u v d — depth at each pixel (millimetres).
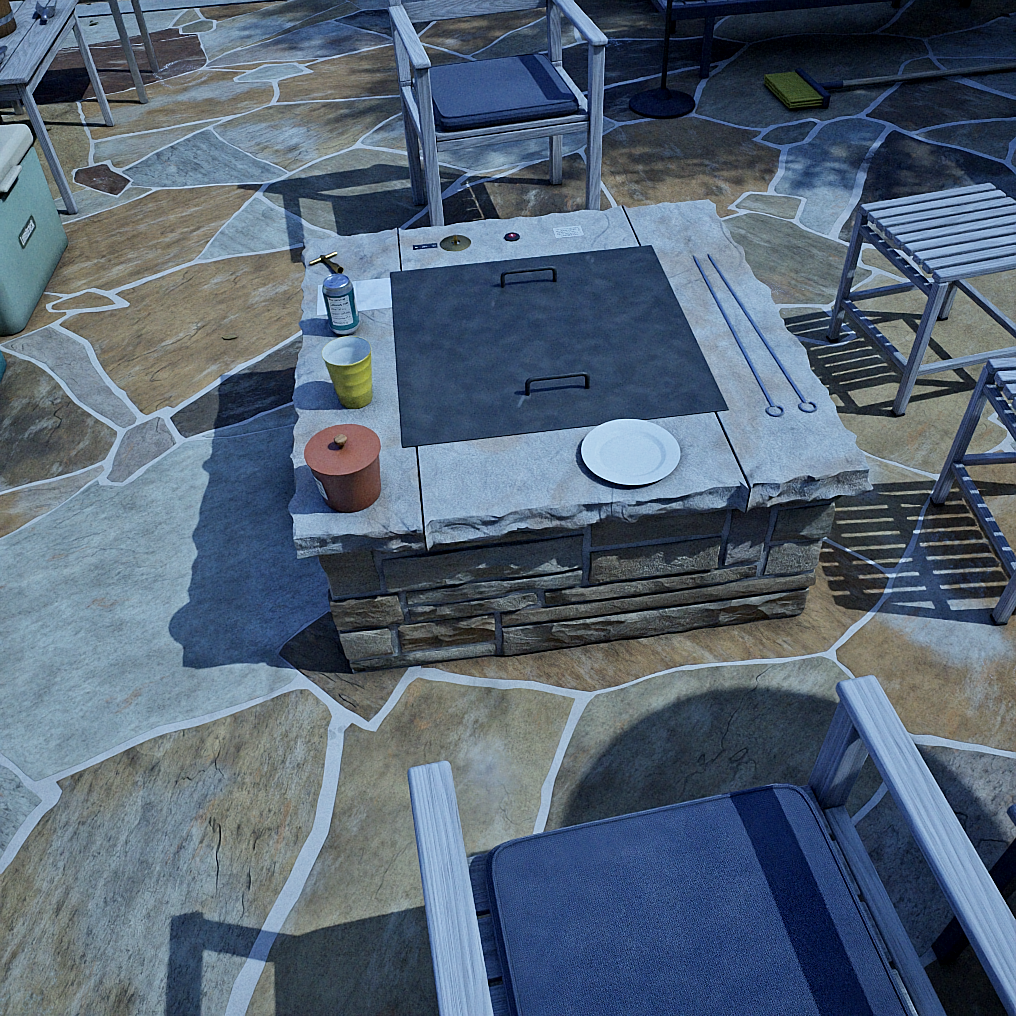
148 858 1669
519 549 1710
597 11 4773
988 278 2883
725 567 1842
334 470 1539
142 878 1644
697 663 1918
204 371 2706
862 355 2632
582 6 4838
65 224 3378
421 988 1496
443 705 1870
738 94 3956
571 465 1682
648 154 3587
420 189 3328
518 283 2115
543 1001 1029
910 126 3668
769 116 3787
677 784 1729
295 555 2177
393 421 1790
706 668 1908
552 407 1796
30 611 2089
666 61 3777
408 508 1621
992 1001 1449
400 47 2996
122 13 5076
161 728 1862
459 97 2825
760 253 3041
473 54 4415
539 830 1679
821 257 3008
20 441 2514
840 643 1941
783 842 1144
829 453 1676
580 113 2820
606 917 1088
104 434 2521
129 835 1702
